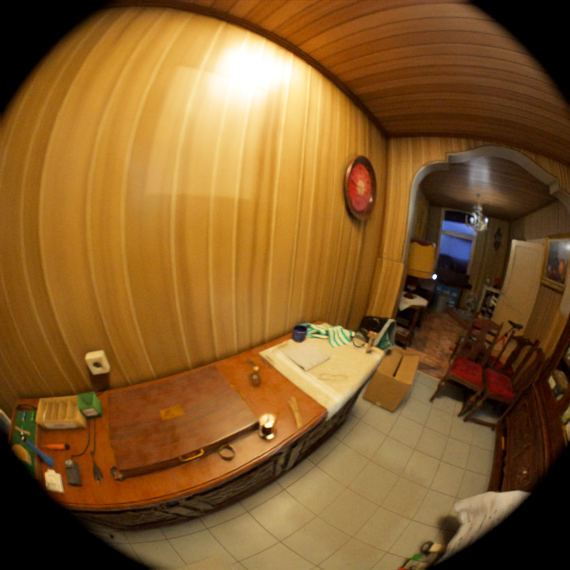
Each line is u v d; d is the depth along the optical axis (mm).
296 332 1018
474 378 980
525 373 577
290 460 666
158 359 613
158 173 471
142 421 347
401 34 249
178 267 614
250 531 303
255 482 563
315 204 1015
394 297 1737
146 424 343
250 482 516
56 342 283
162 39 190
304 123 800
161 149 446
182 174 529
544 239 900
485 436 597
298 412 579
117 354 483
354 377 765
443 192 2745
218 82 456
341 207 1192
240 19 279
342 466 829
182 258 617
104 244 407
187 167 532
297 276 1064
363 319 1799
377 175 1476
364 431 1131
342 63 632
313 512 471
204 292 711
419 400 1361
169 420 393
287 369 812
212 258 701
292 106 717
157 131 409
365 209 1412
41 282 237
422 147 1254
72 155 227
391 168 1559
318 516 437
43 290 245
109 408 325
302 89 712
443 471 512
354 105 1031
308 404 620
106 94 206
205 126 514
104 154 314
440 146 1114
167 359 643
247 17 275
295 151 821
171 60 285
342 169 1105
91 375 391
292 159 824
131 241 473
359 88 861
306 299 1177
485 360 1093
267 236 855
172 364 662
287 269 996
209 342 776
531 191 847
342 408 999
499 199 1719
